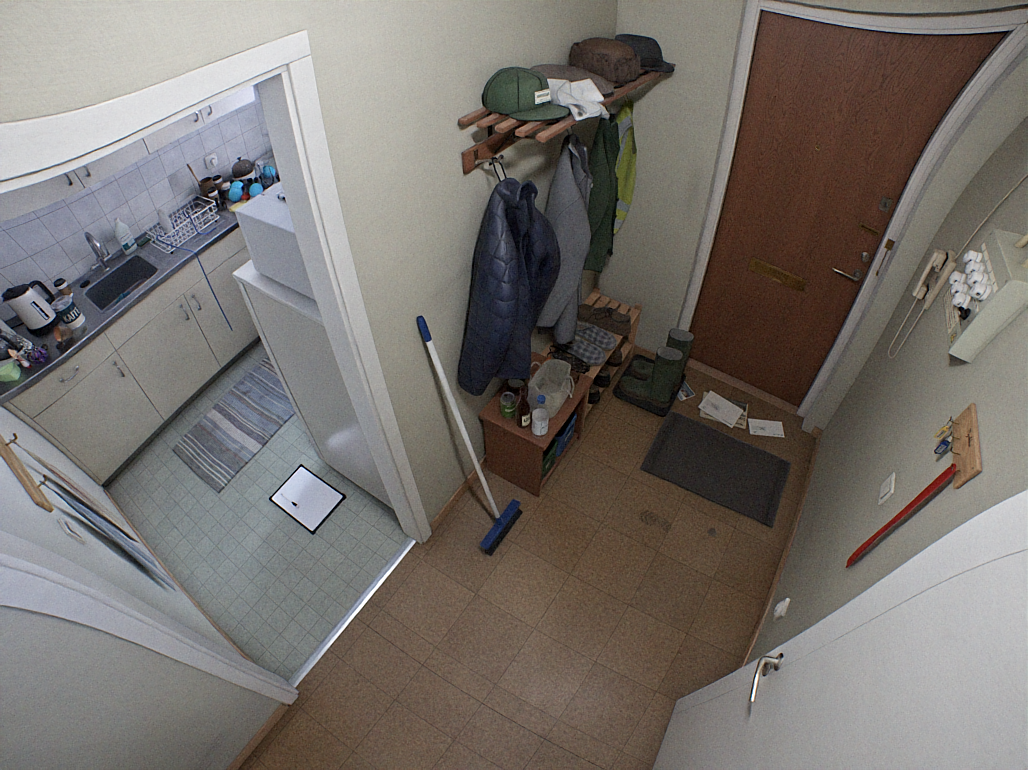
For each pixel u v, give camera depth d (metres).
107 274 2.381
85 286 2.314
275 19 0.753
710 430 2.764
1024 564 0.469
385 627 2.099
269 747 1.695
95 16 0.554
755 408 2.867
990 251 1.024
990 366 0.959
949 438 1.033
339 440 2.204
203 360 2.818
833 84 1.639
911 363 1.520
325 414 2.085
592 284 2.960
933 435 1.134
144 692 1.093
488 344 1.680
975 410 0.946
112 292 2.445
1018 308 0.919
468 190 1.558
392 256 1.391
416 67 1.124
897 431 1.438
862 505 1.498
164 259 2.435
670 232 2.467
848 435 2.068
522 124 1.608
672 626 2.083
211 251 2.567
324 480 2.587
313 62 0.877
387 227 1.322
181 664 1.188
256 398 2.938
